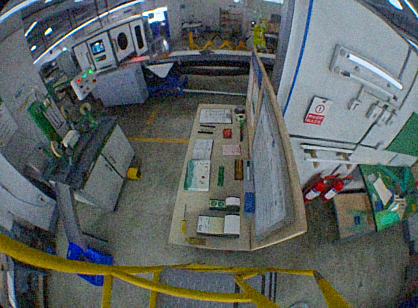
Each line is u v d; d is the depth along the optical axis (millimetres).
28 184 1082
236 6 6514
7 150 840
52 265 118
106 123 1641
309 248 1472
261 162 743
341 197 1635
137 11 3742
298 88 753
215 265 1452
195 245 850
